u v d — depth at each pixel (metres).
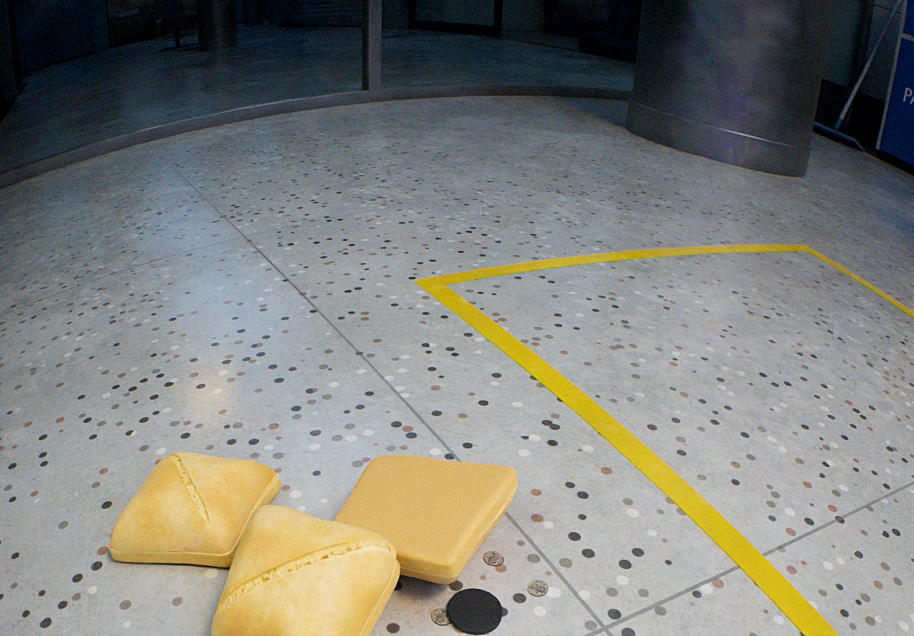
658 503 0.596
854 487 0.633
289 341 0.758
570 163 1.357
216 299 0.839
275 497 0.586
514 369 0.725
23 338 0.805
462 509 0.501
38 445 0.641
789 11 1.165
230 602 0.449
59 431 0.655
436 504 0.507
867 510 0.612
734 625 0.513
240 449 0.628
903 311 0.983
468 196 1.133
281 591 0.439
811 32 1.218
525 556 0.550
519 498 0.592
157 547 0.519
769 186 1.450
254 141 1.513
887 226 1.404
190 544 0.517
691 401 0.705
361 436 0.641
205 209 1.112
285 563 0.444
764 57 1.292
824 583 0.546
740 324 0.844
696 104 1.478
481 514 0.497
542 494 0.596
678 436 0.662
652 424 0.672
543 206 1.112
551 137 1.553
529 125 1.657
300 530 0.455
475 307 0.818
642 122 1.642
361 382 0.701
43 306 0.870
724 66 1.351
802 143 1.529
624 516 0.583
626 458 0.634
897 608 0.532
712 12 1.241
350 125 1.609
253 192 1.169
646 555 0.556
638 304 0.853
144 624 0.498
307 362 0.727
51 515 0.573
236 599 0.448
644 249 0.998
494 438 0.644
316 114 1.758
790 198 1.396
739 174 1.492
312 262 0.912
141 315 0.820
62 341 0.788
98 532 0.559
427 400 0.681
